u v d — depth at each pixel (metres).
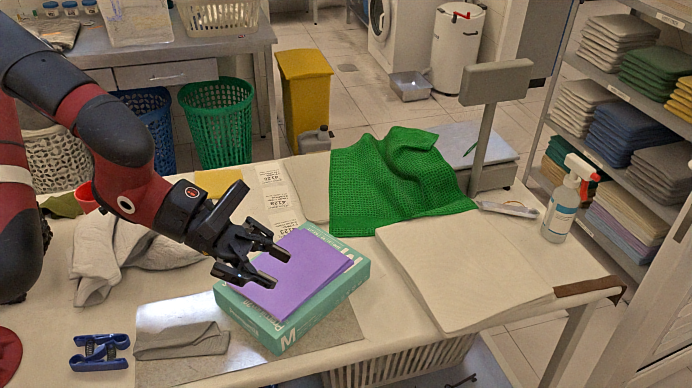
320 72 2.809
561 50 2.443
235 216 1.407
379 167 1.513
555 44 3.805
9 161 0.840
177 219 0.822
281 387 1.686
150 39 2.272
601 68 2.283
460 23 3.501
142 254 1.266
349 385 1.622
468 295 1.144
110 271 1.130
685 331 1.774
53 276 1.220
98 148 0.724
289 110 3.004
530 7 3.551
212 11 2.295
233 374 1.022
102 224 1.179
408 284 1.207
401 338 1.097
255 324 1.051
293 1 5.294
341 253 1.183
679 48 2.289
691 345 1.907
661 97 2.034
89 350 1.036
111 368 1.017
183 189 0.818
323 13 5.311
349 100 3.781
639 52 2.115
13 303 1.151
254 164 1.609
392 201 1.436
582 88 2.453
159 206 0.821
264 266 1.146
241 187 0.852
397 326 1.121
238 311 1.083
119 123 0.729
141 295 1.179
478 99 1.252
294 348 1.068
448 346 1.638
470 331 1.136
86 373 1.018
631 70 2.137
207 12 2.293
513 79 1.247
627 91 2.132
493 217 1.423
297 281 1.112
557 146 2.674
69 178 2.658
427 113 3.644
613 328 2.173
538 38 3.727
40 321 1.116
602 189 2.391
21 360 1.039
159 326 1.107
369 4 4.118
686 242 1.303
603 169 2.315
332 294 1.118
